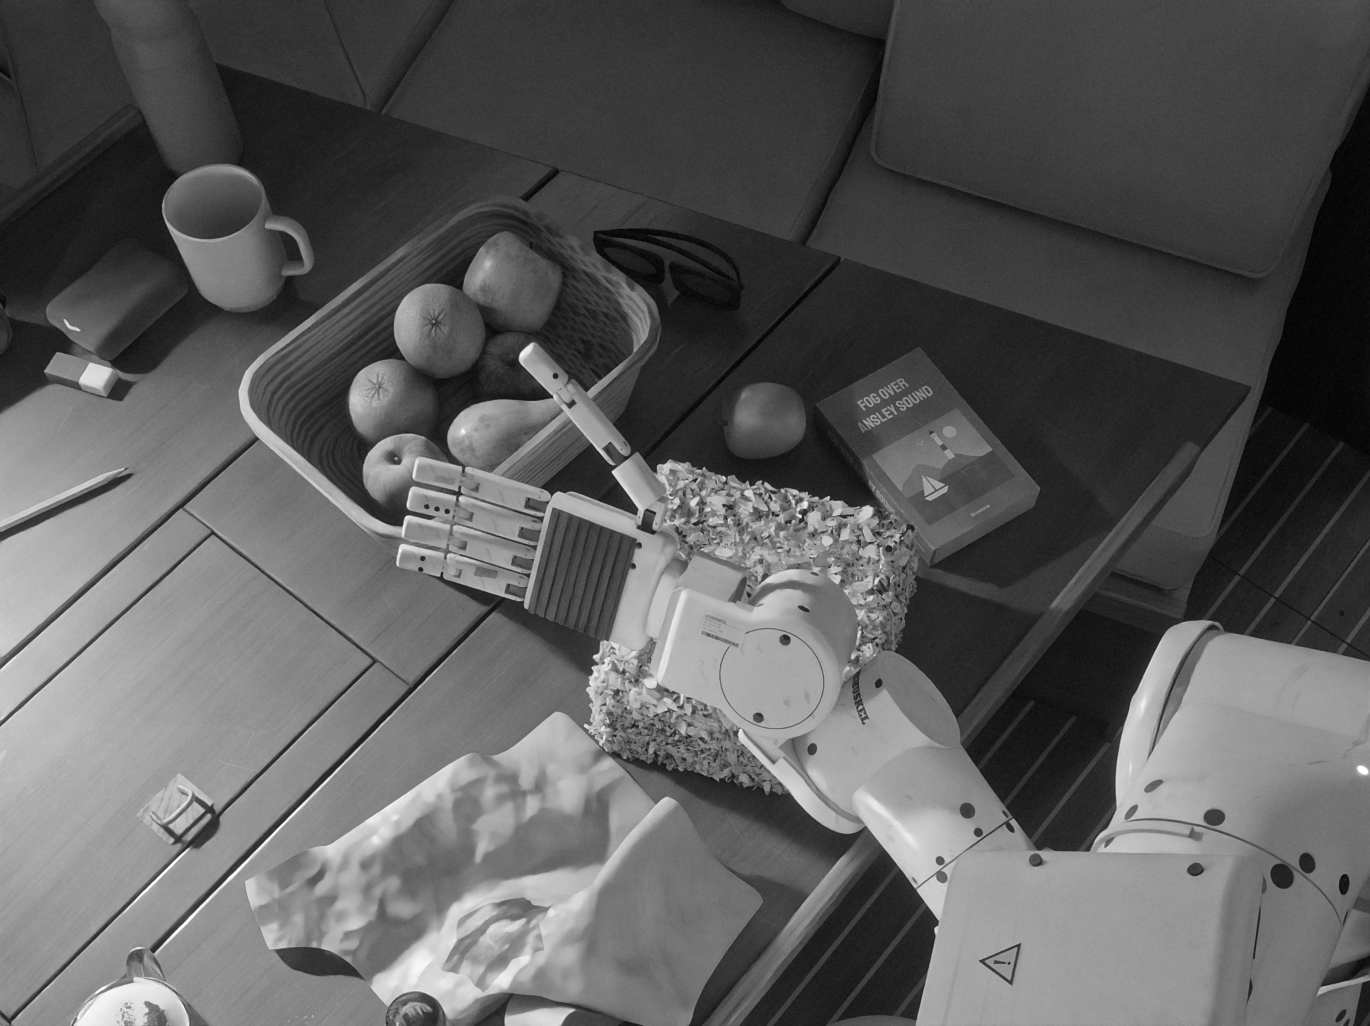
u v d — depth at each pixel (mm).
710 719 1036
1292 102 1461
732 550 1091
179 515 1209
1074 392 1254
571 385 893
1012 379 1259
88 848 1096
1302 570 2021
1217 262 1623
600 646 1096
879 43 1809
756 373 1262
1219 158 1526
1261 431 2112
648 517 926
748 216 1692
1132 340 1620
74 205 1342
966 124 1602
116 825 1103
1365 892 652
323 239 1323
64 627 1169
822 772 940
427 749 1126
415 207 1337
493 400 1174
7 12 1726
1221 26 1430
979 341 1275
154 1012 912
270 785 1115
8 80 1795
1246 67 1450
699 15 1816
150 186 1350
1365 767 614
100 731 1133
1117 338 1621
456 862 1080
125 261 1280
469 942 1032
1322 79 1436
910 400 1221
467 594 1179
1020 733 1928
